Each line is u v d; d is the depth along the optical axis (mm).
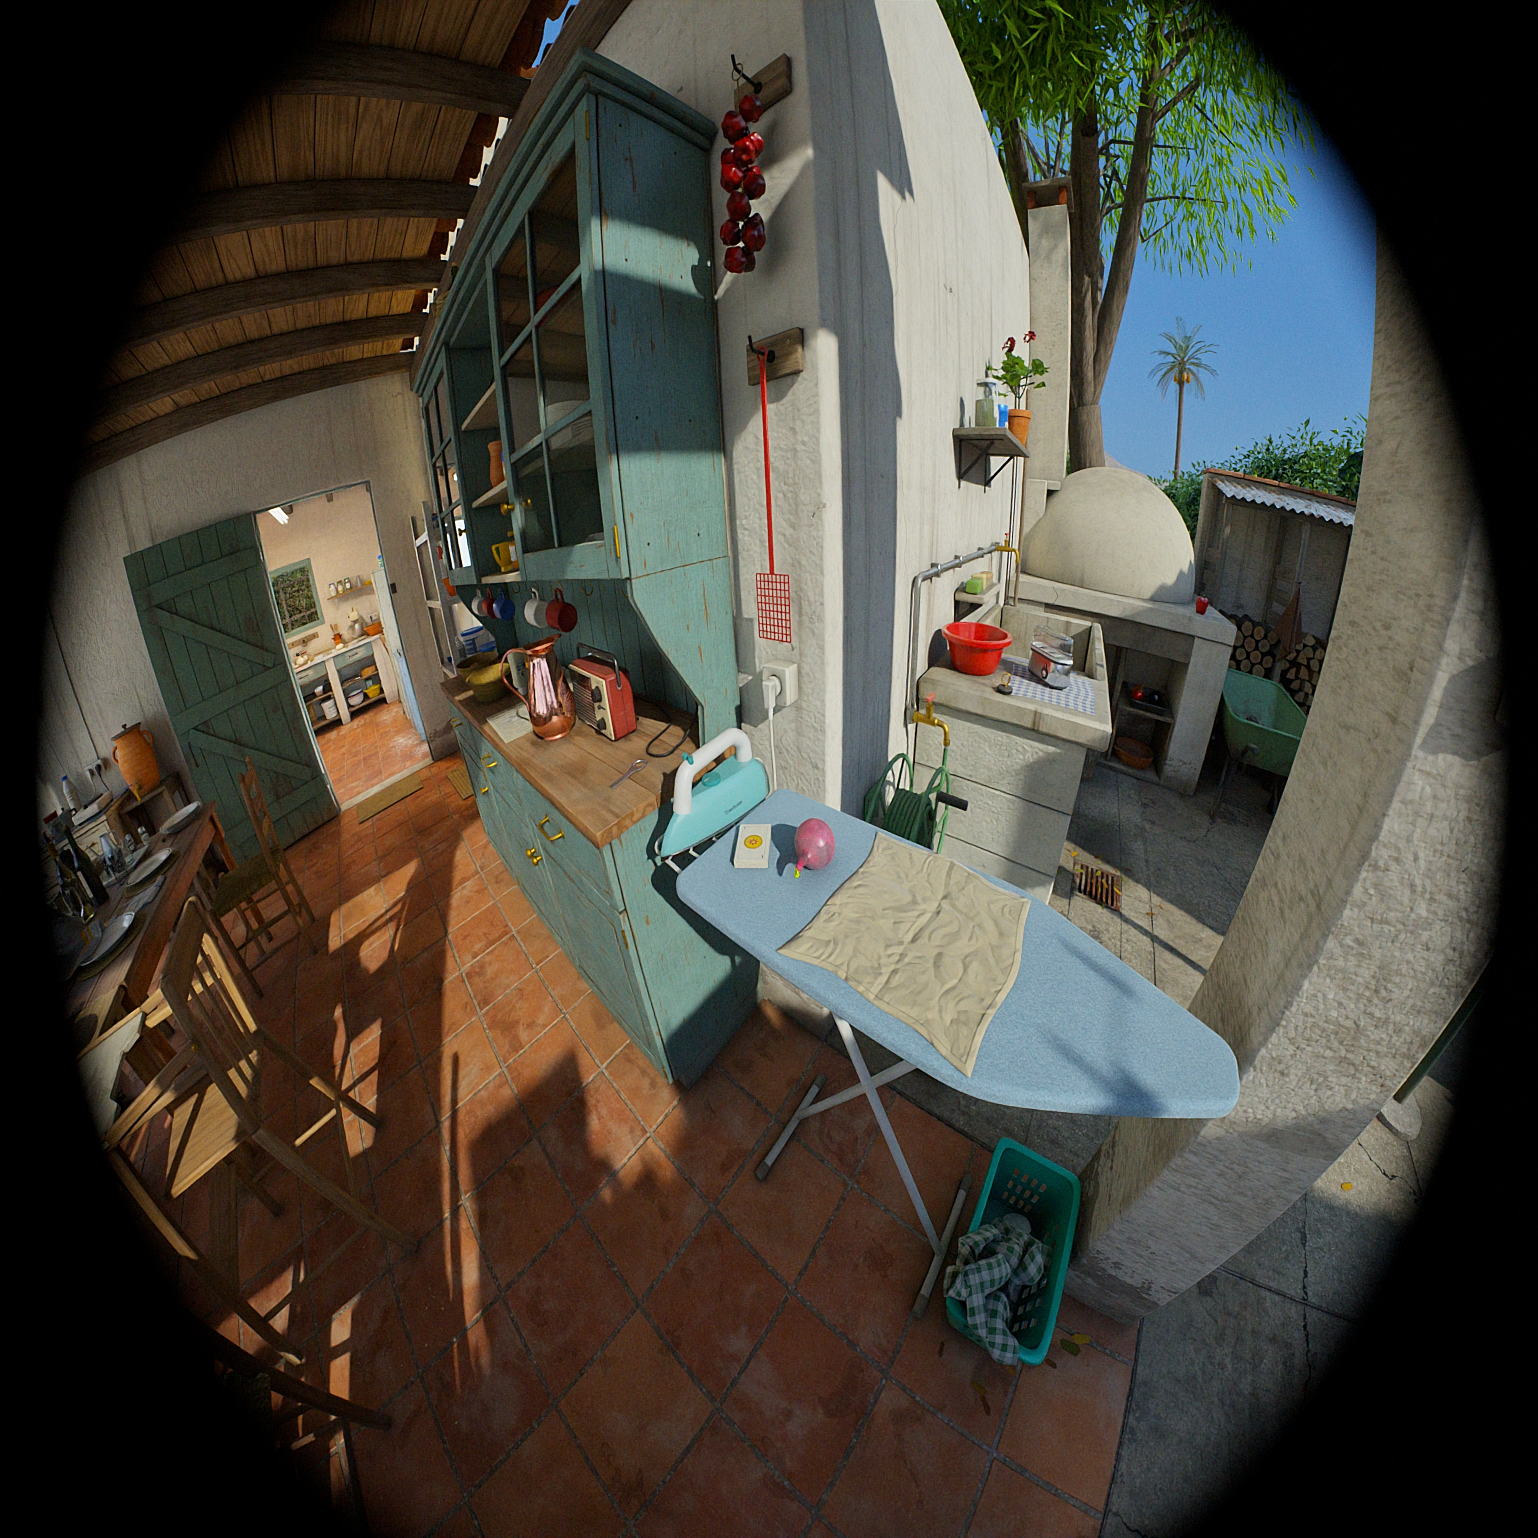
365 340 1768
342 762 3557
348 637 4797
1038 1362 509
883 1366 677
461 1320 690
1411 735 191
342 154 740
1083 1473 411
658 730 1202
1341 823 283
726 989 1338
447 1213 892
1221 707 2074
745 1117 1201
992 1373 619
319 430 2074
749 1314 788
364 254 1261
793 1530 442
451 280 1533
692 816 835
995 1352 541
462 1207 915
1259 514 2215
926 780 1537
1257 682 2089
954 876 703
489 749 1411
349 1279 670
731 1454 557
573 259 919
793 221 636
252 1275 553
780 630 985
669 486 822
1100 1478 391
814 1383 665
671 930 1081
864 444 889
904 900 673
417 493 2805
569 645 1713
